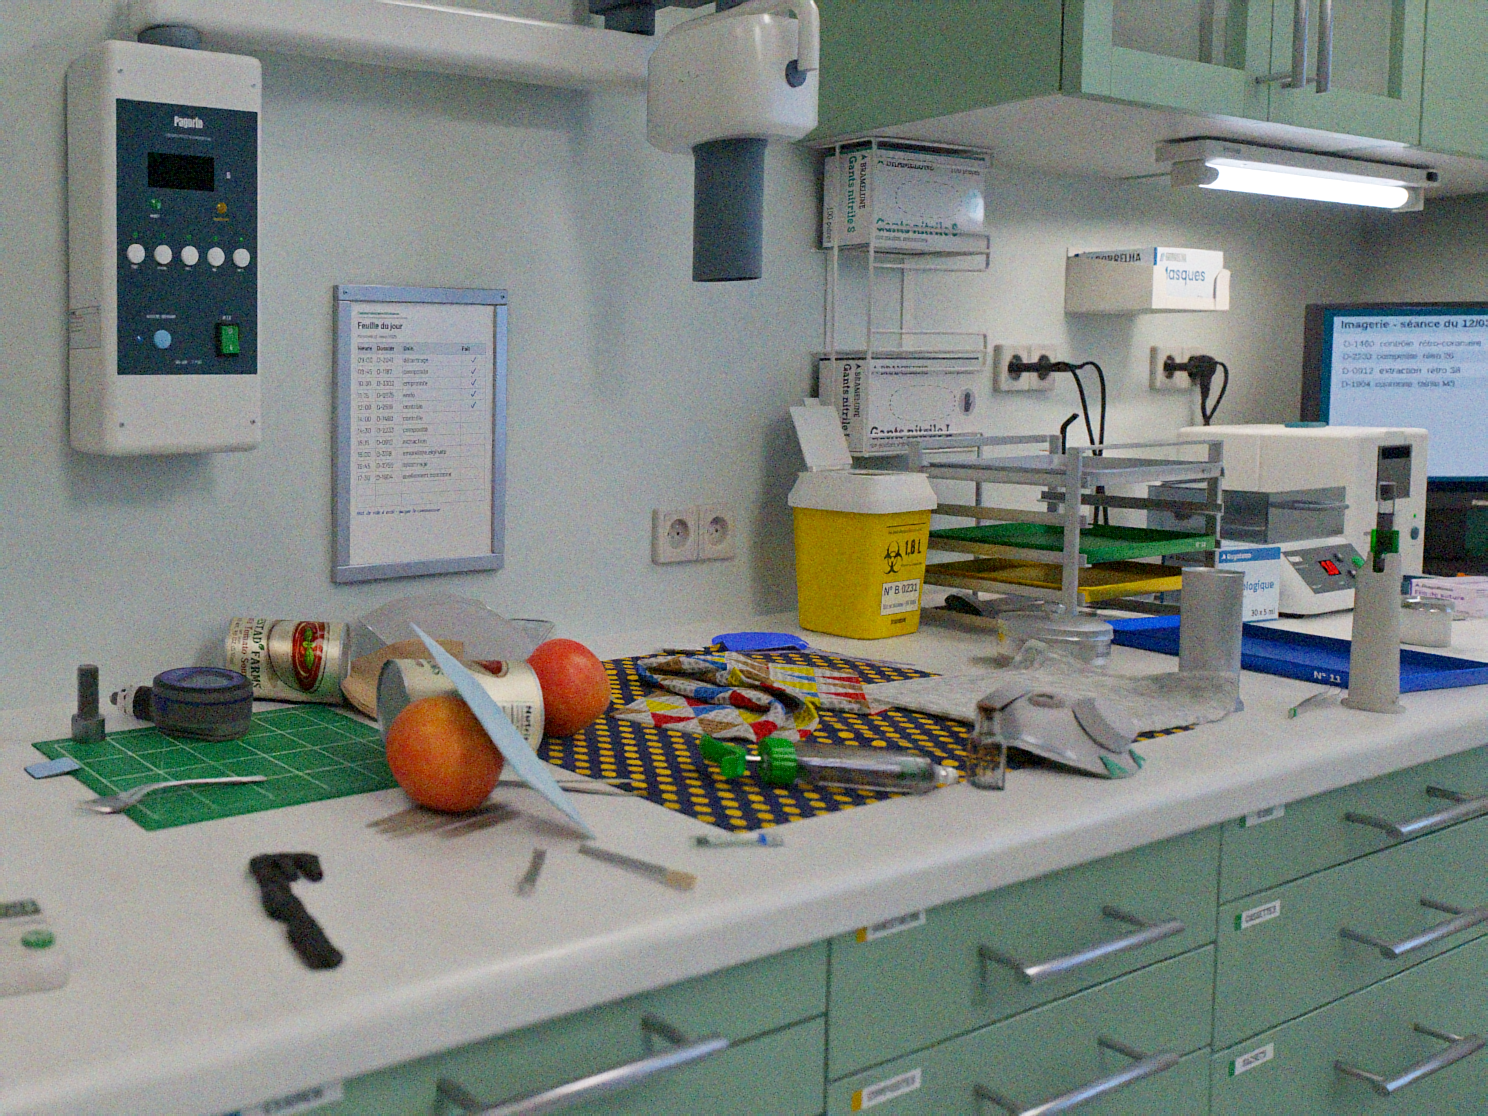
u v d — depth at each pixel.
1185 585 1.149
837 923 0.759
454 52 1.240
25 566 1.162
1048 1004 0.915
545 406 1.423
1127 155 1.673
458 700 0.883
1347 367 1.891
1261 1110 1.054
